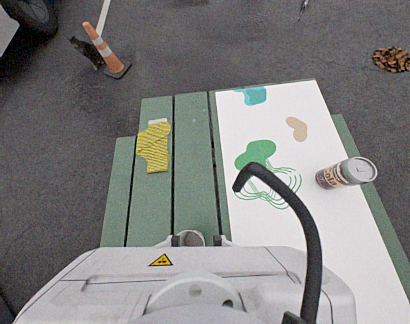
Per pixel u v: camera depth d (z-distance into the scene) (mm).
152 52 1810
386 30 1578
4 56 2073
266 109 554
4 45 1590
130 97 1598
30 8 1863
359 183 339
